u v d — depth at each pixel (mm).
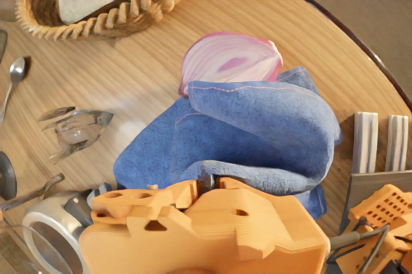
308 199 222
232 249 53
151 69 233
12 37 251
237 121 176
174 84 232
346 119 215
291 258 53
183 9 221
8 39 253
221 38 166
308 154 175
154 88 235
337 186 225
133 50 232
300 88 171
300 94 168
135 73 235
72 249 195
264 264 54
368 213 184
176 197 110
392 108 206
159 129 216
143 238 52
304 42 211
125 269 54
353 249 140
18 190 280
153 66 232
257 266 54
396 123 189
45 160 263
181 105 218
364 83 208
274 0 208
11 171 271
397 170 197
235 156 201
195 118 201
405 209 174
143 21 198
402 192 175
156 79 233
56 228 188
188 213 61
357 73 207
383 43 922
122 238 52
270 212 69
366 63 204
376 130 193
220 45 170
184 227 52
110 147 248
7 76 259
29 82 254
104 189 220
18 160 272
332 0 931
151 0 154
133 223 51
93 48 237
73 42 239
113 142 247
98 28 157
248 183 147
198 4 218
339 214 228
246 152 205
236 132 212
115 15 154
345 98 213
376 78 204
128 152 220
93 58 238
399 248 97
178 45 226
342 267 141
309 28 208
